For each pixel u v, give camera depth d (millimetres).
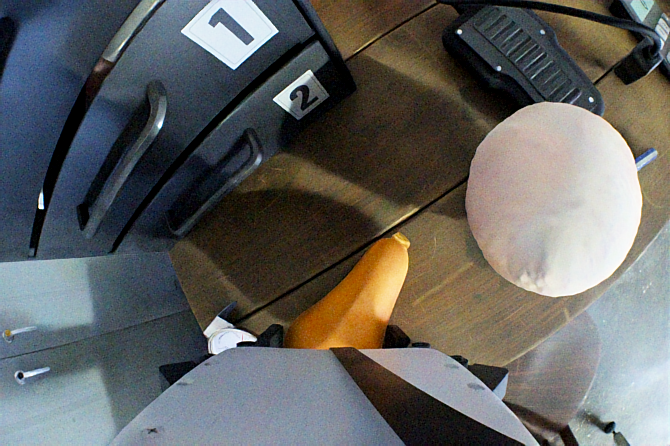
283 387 60
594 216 65
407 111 187
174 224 195
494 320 162
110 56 99
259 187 234
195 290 264
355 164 202
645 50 56
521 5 100
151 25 71
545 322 146
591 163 65
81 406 464
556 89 120
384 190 194
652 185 104
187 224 187
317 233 213
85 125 88
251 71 125
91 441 415
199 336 1054
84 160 104
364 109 200
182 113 124
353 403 51
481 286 167
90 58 65
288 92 156
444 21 173
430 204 195
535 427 362
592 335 330
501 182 96
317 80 159
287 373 70
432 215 181
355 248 202
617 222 61
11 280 451
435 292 179
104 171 120
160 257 1115
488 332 163
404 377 66
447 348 174
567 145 71
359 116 201
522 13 117
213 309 254
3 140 56
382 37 194
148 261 1041
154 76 94
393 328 156
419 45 182
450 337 174
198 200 214
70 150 92
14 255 105
